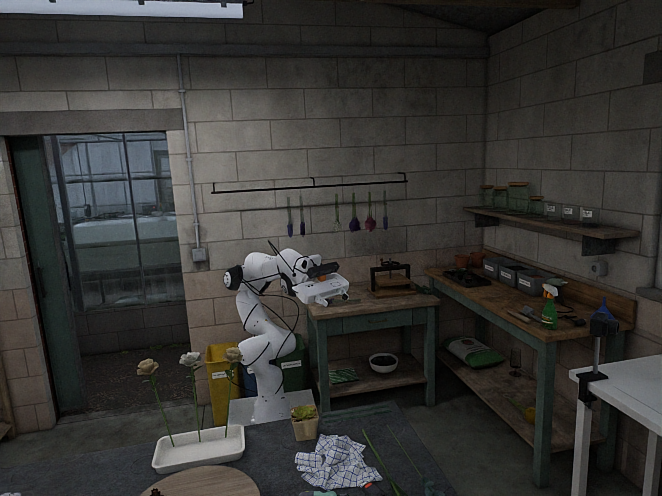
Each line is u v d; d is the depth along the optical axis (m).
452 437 2.841
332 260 3.384
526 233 3.094
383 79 3.226
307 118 3.152
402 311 3.011
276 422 1.560
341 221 3.345
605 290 2.450
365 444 1.419
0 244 2.852
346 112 3.208
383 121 3.282
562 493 2.340
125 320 4.360
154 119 2.924
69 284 3.225
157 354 4.295
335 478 1.273
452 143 3.437
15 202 2.887
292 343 1.848
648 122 2.123
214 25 2.909
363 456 1.352
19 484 1.308
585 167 2.526
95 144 9.688
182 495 1.165
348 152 3.263
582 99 2.505
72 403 3.308
